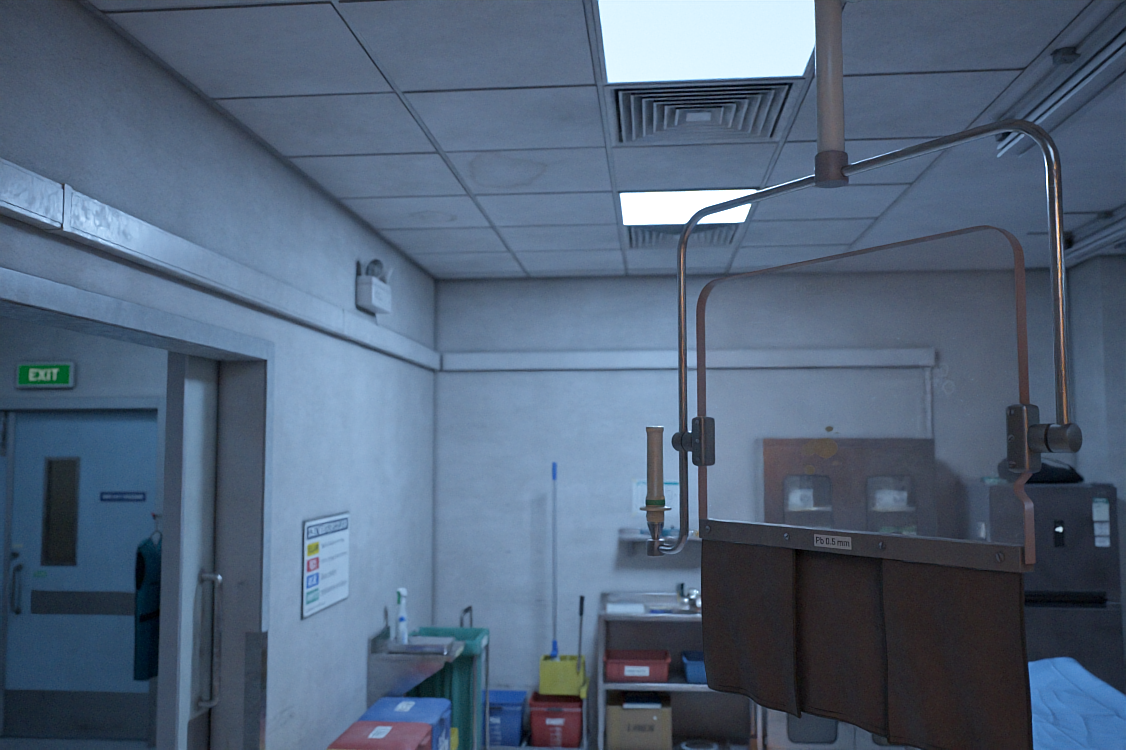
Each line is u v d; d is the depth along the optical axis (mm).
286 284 3641
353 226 4471
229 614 3369
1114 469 5301
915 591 1369
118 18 2422
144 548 5723
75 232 2226
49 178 2207
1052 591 5051
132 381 6305
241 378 3427
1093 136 3342
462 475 6051
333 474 4161
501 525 6004
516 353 6027
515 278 6109
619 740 5487
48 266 2201
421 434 5760
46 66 2200
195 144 2920
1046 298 5788
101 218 2328
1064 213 4432
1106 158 3596
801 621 1550
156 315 2657
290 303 3547
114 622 6306
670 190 4046
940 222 4615
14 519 6424
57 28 2242
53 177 2222
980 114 3155
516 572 5974
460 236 4918
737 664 1656
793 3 2335
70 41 2292
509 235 4897
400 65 2720
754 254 5383
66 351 6364
